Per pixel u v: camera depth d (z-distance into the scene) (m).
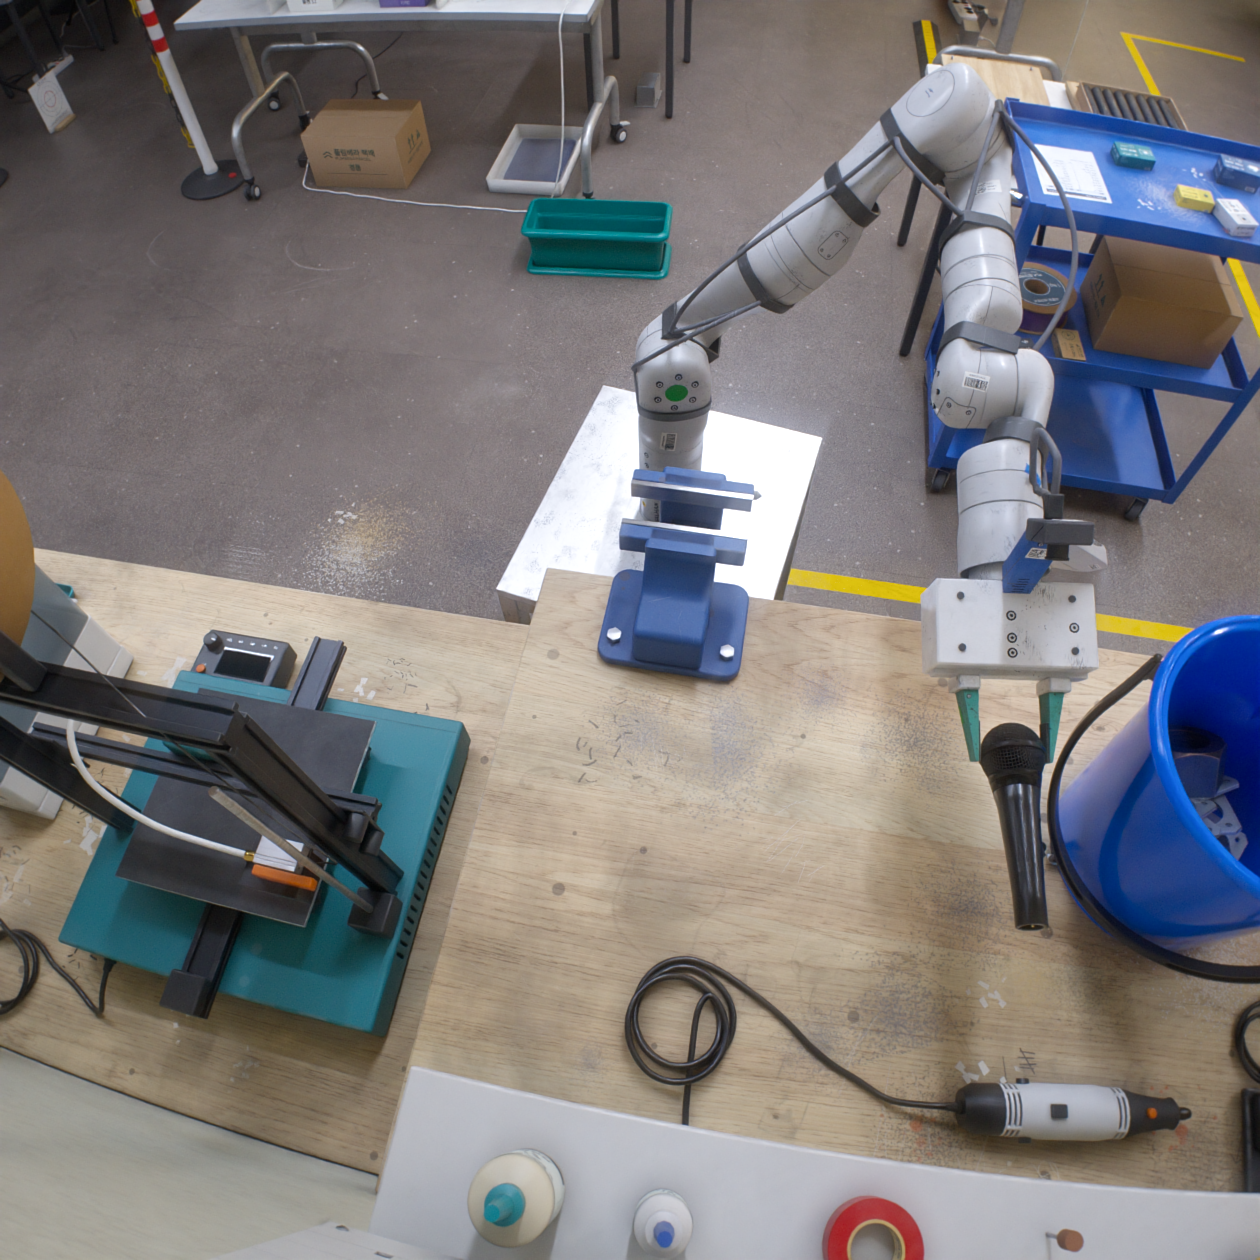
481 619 1.151
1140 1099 0.671
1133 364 1.828
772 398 2.446
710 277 0.847
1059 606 0.635
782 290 0.910
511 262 2.841
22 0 4.486
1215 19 4.106
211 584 1.199
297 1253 0.369
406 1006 0.889
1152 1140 0.685
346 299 2.770
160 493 2.335
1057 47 3.766
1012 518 0.644
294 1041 0.870
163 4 4.512
